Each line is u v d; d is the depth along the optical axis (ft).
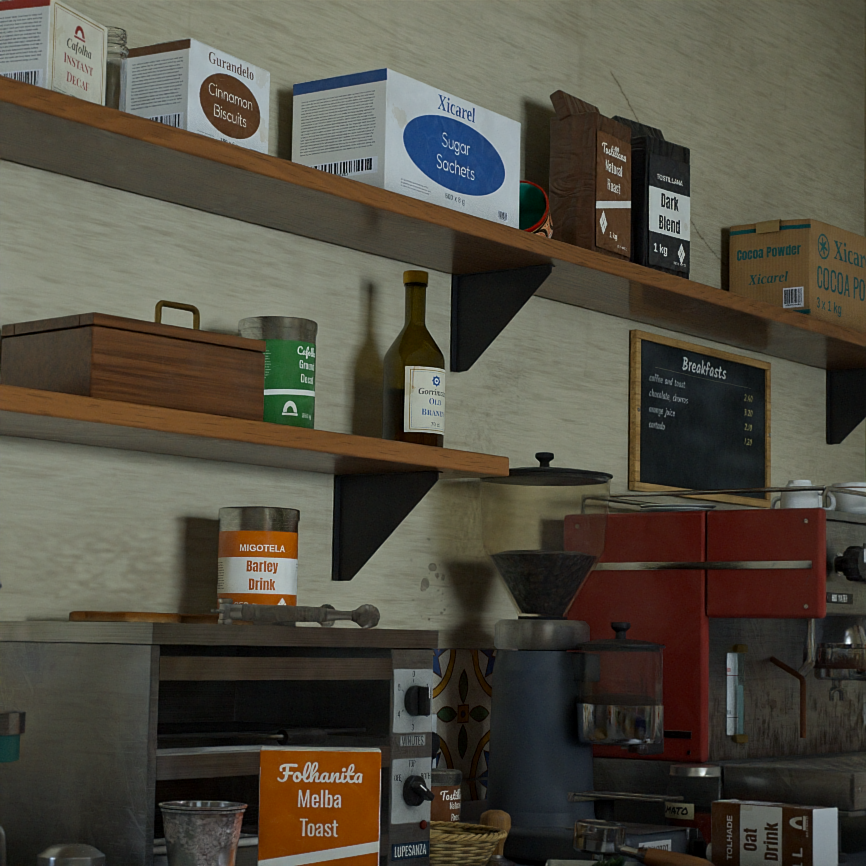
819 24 13.900
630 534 10.516
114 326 7.677
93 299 8.461
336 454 8.575
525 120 11.036
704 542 10.262
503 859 9.234
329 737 8.458
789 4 13.562
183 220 8.906
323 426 9.585
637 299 11.068
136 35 8.731
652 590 10.406
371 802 7.236
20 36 7.602
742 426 12.700
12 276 8.121
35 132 7.646
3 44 7.625
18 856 7.538
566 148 10.695
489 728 10.515
